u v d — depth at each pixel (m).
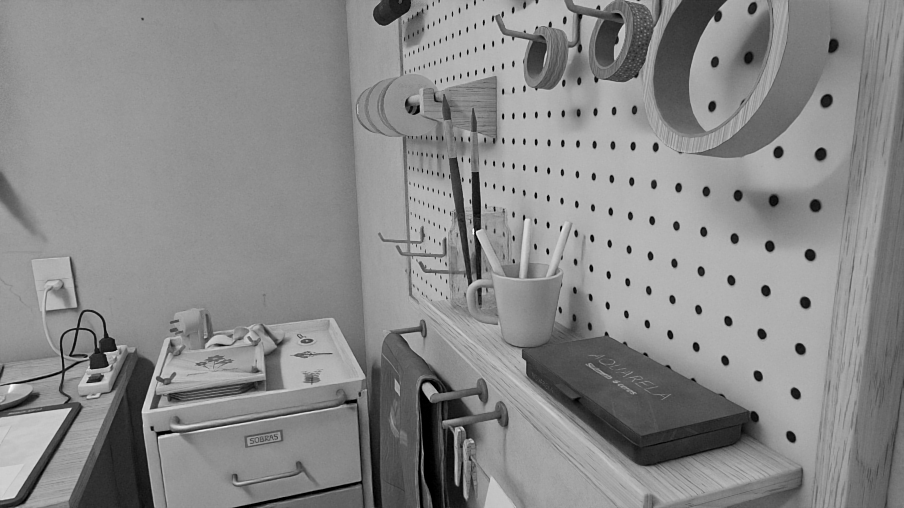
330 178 1.568
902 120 0.259
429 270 0.737
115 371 1.280
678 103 0.335
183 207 1.469
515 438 0.749
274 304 1.585
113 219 1.425
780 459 0.331
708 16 0.325
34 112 1.334
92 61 1.350
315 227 1.580
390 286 1.324
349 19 1.474
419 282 1.009
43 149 1.353
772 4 0.261
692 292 0.392
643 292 0.440
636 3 0.378
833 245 0.295
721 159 0.358
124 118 1.392
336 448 1.128
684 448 0.332
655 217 0.420
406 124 0.729
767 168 0.327
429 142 0.886
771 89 0.260
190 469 1.048
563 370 0.405
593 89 0.476
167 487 1.041
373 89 0.786
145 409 1.030
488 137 0.680
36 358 1.430
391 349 0.985
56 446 1.010
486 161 0.692
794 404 0.325
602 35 0.403
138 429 1.536
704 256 0.378
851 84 0.279
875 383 0.286
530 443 0.709
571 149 0.516
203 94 1.435
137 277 1.466
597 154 0.479
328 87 1.523
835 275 0.296
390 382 0.993
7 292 1.384
